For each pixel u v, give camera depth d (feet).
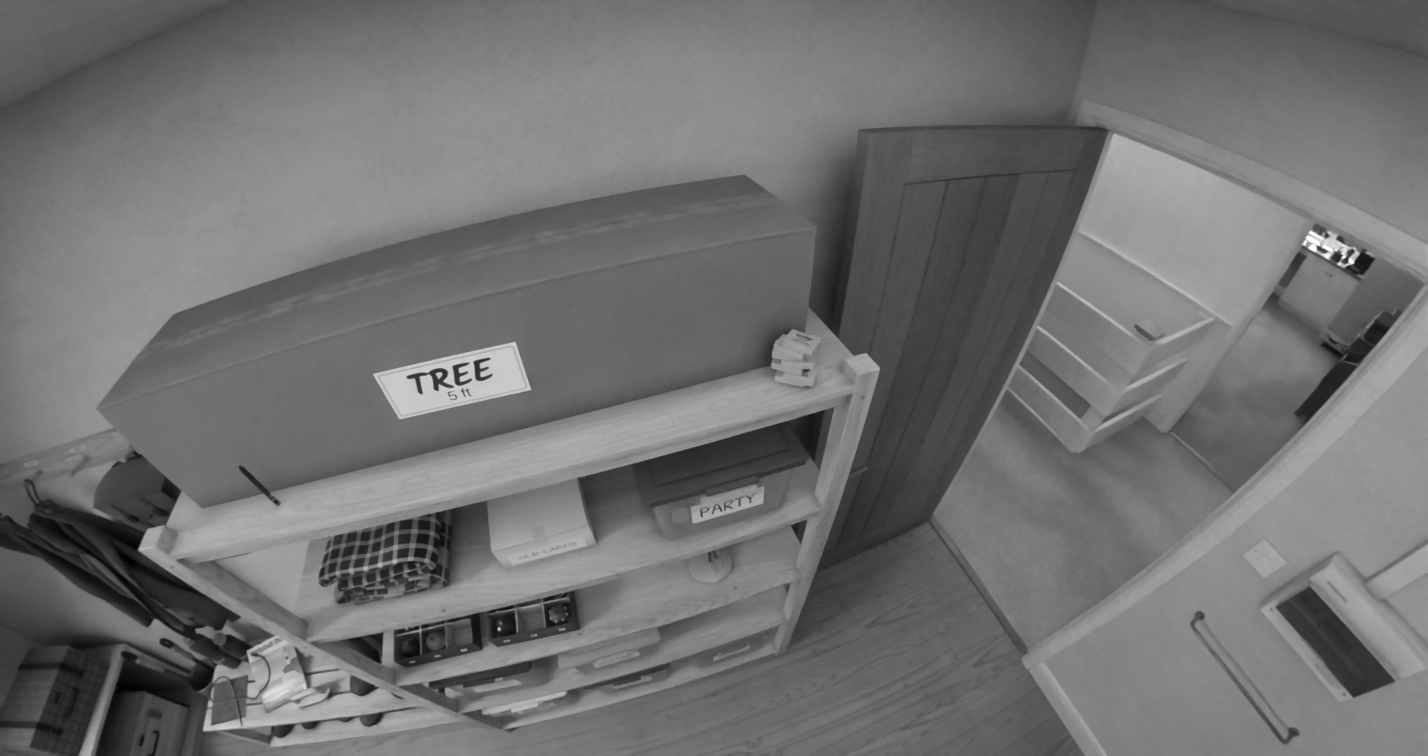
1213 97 2.325
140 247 1.982
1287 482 2.341
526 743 5.226
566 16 2.177
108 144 1.593
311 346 1.678
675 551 3.118
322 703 4.248
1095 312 7.189
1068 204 3.648
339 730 4.828
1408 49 1.066
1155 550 6.527
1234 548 2.815
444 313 1.817
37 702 2.663
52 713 2.722
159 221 1.960
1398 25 0.868
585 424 2.367
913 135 2.698
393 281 1.975
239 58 1.690
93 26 0.933
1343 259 9.930
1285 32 1.702
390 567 2.651
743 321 2.374
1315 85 1.663
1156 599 3.600
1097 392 7.483
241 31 1.617
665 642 4.896
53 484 2.512
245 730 4.236
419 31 1.978
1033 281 4.189
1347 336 9.825
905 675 5.724
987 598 6.415
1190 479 7.495
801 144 3.100
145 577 3.056
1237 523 2.752
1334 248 10.597
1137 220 8.077
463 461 2.202
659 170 2.934
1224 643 2.866
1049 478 7.981
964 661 5.755
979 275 3.811
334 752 4.836
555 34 2.222
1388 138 1.371
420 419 2.101
